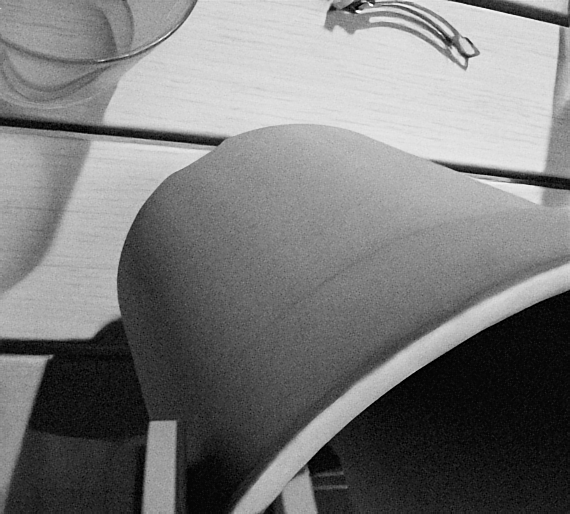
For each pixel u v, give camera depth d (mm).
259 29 356
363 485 279
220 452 151
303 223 192
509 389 279
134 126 335
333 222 187
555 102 414
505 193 205
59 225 323
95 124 330
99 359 328
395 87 380
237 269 193
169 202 250
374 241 173
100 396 327
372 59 376
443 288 142
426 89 386
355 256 170
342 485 142
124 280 261
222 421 155
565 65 418
